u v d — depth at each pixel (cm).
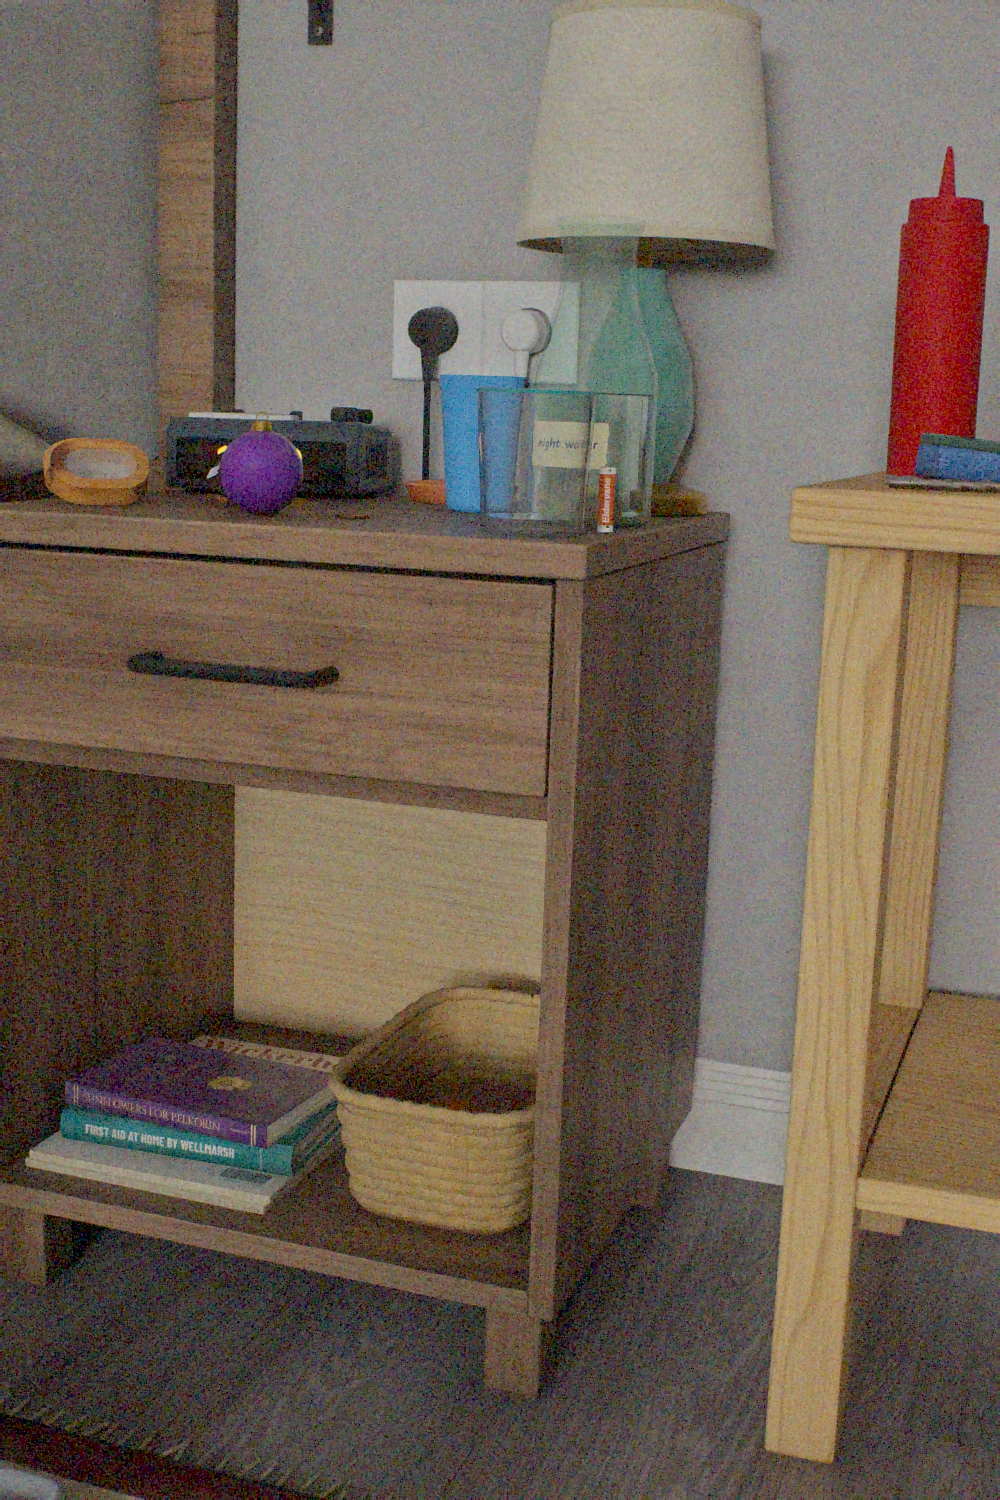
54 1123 137.1
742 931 152.2
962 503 97.5
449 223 150.1
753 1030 153.4
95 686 118.6
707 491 146.6
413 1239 122.6
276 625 113.3
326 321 155.4
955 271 108.2
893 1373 123.6
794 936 150.7
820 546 144.3
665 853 132.8
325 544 110.9
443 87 148.2
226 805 159.1
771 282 141.9
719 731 149.8
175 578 115.2
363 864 157.2
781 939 151.2
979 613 140.9
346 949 159.2
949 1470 112.3
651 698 124.2
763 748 148.8
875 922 105.4
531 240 138.3
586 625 107.5
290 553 111.8
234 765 118.6
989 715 142.0
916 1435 116.1
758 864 150.7
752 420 144.3
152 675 117.0
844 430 142.0
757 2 138.5
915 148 136.4
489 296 149.1
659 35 123.9
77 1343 123.9
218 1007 161.4
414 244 151.4
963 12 133.5
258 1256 122.5
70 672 119.1
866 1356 125.8
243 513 122.2
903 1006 140.6
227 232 155.1
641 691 121.4
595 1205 123.2
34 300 156.2
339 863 157.9
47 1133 136.2
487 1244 122.2
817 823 105.4
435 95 148.5
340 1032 160.9
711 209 125.6
